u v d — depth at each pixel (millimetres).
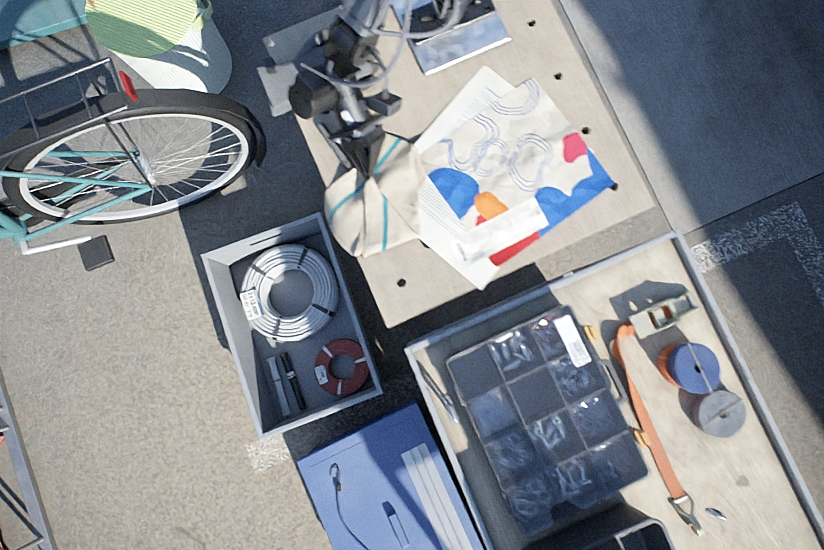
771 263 1833
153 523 1695
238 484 1714
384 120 1047
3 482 1705
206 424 1737
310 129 1042
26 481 1683
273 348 1763
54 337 1768
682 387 949
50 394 1744
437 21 1045
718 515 947
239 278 1792
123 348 1766
